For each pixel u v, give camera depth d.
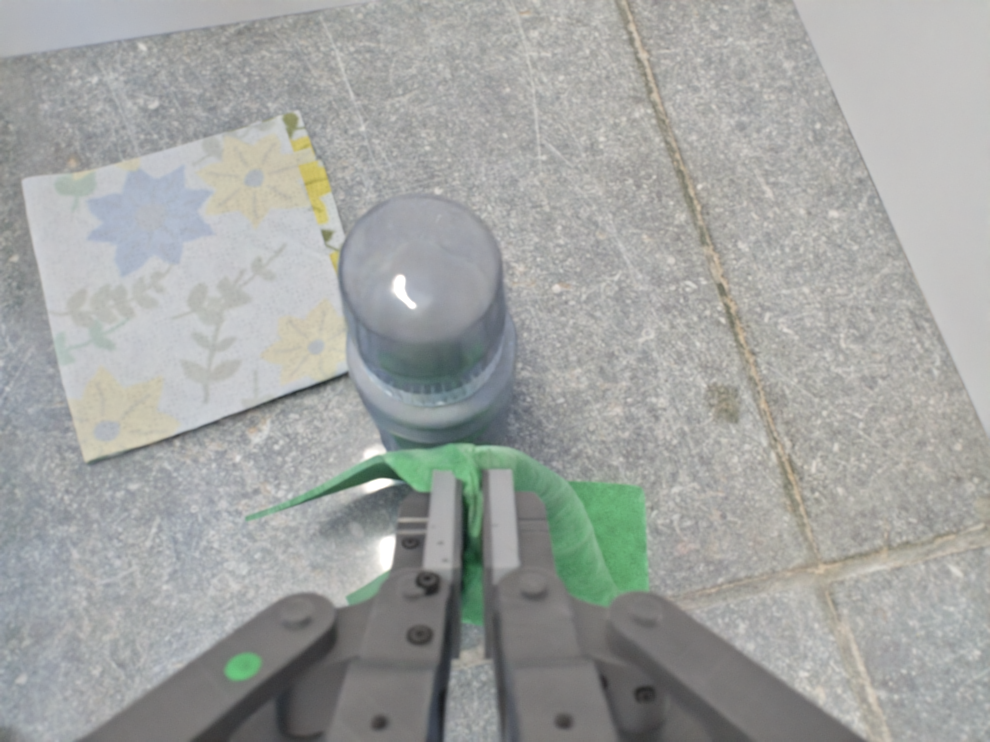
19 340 0.330
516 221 0.355
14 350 0.328
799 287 0.348
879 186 0.363
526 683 0.093
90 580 0.298
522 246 0.351
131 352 0.324
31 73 0.376
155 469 0.313
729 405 0.328
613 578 0.301
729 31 0.396
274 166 0.357
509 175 0.364
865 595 0.304
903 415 0.329
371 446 0.318
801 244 0.355
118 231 0.343
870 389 0.332
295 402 0.324
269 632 0.108
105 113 0.369
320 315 0.332
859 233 0.358
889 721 0.289
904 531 0.312
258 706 0.100
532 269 0.347
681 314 0.342
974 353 0.323
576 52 0.389
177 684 0.099
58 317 0.324
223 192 0.352
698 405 0.328
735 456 0.321
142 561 0.301
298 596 0.116
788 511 0.314
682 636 0.108
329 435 0.319
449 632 0.119
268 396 0.312
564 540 0.246
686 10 0.400
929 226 0.335
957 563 0.309
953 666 0.296
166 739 0.091
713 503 0.314
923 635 0.299
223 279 0.337
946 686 0.293
